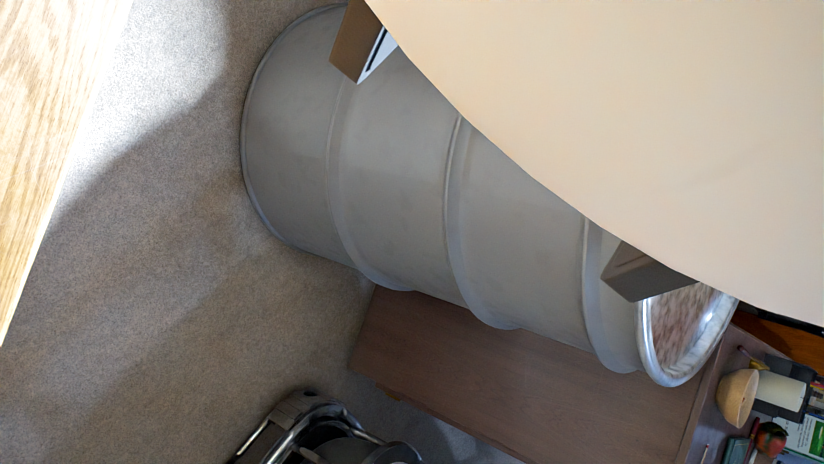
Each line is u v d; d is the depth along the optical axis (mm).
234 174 1377
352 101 1166
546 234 923
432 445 2197
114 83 1149
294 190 1297
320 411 1572
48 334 1157
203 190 1329
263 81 1343
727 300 1238
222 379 1470
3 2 343
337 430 1640
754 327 2285
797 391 1455
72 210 1142
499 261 1003
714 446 1396
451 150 998
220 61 1295
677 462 1239
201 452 1470
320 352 1691
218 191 1356
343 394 1795
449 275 1113
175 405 1390
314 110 1227
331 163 1180
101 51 386
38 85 364
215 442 1494
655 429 1284
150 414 1349
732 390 1261
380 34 63
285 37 1380
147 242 1261
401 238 1140
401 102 1097
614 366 1028
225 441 1515
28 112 363
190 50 1243
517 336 1508
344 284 1703
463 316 1606
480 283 1068
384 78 1140
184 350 1378
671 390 1285
